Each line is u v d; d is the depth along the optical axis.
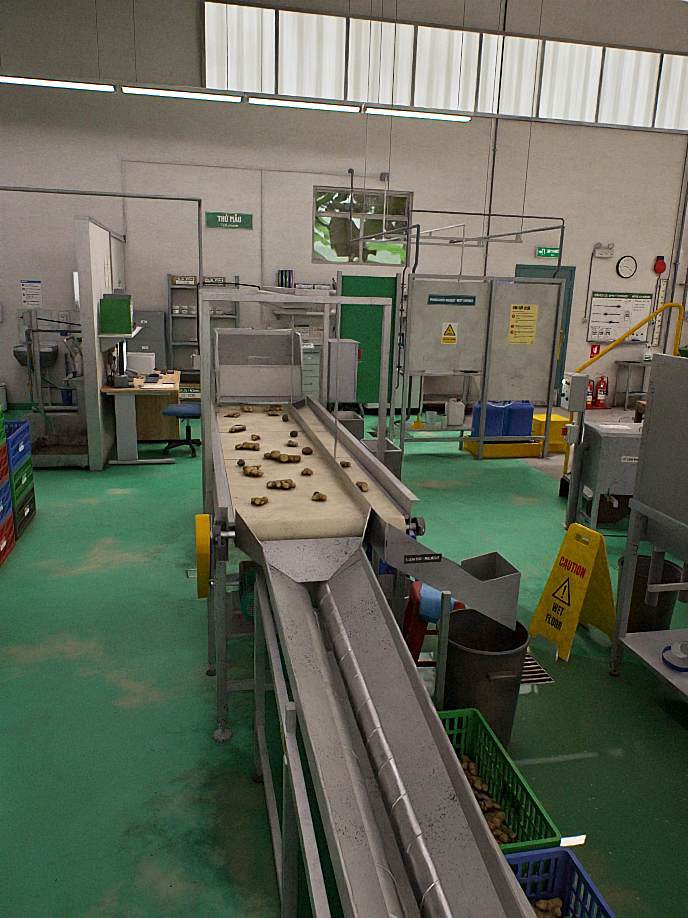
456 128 9.420
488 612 2.396
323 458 3.274
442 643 2.358
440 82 9.220
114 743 2.670
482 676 2.439
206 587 2.717
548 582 3.556
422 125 9.320
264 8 8.550
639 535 3.081
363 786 1.509
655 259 10.457
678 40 9.744
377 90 9.084
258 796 2.419
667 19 9.641
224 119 8.808
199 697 2.981
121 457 6.617
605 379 10.818
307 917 1.964
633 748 2.739
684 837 2.298
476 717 2.383
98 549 4.560
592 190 10.025
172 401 7.509
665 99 9.903
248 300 2.782
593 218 10.132
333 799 1.408
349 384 4.460
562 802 2.437
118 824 2.276
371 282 6.625
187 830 2.260
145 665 3.214
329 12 8.707
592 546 3.350
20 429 4.783
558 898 1.822
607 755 2.692
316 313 9.428
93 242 6.190
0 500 4.267
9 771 2.502
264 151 8.997
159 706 2.910
